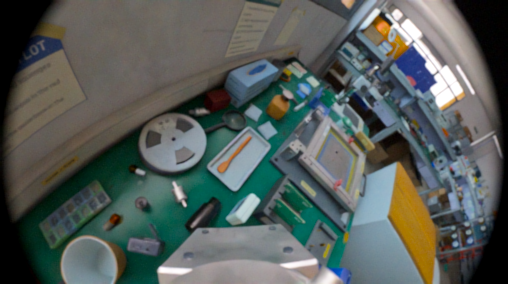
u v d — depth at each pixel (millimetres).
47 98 162
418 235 759
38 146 186
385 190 910
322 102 879
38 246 190
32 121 155
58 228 227
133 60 267
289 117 716
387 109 1687
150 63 308
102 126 289
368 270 921
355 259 974
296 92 844
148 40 260
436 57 4051
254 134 571
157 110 406
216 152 492
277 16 537
